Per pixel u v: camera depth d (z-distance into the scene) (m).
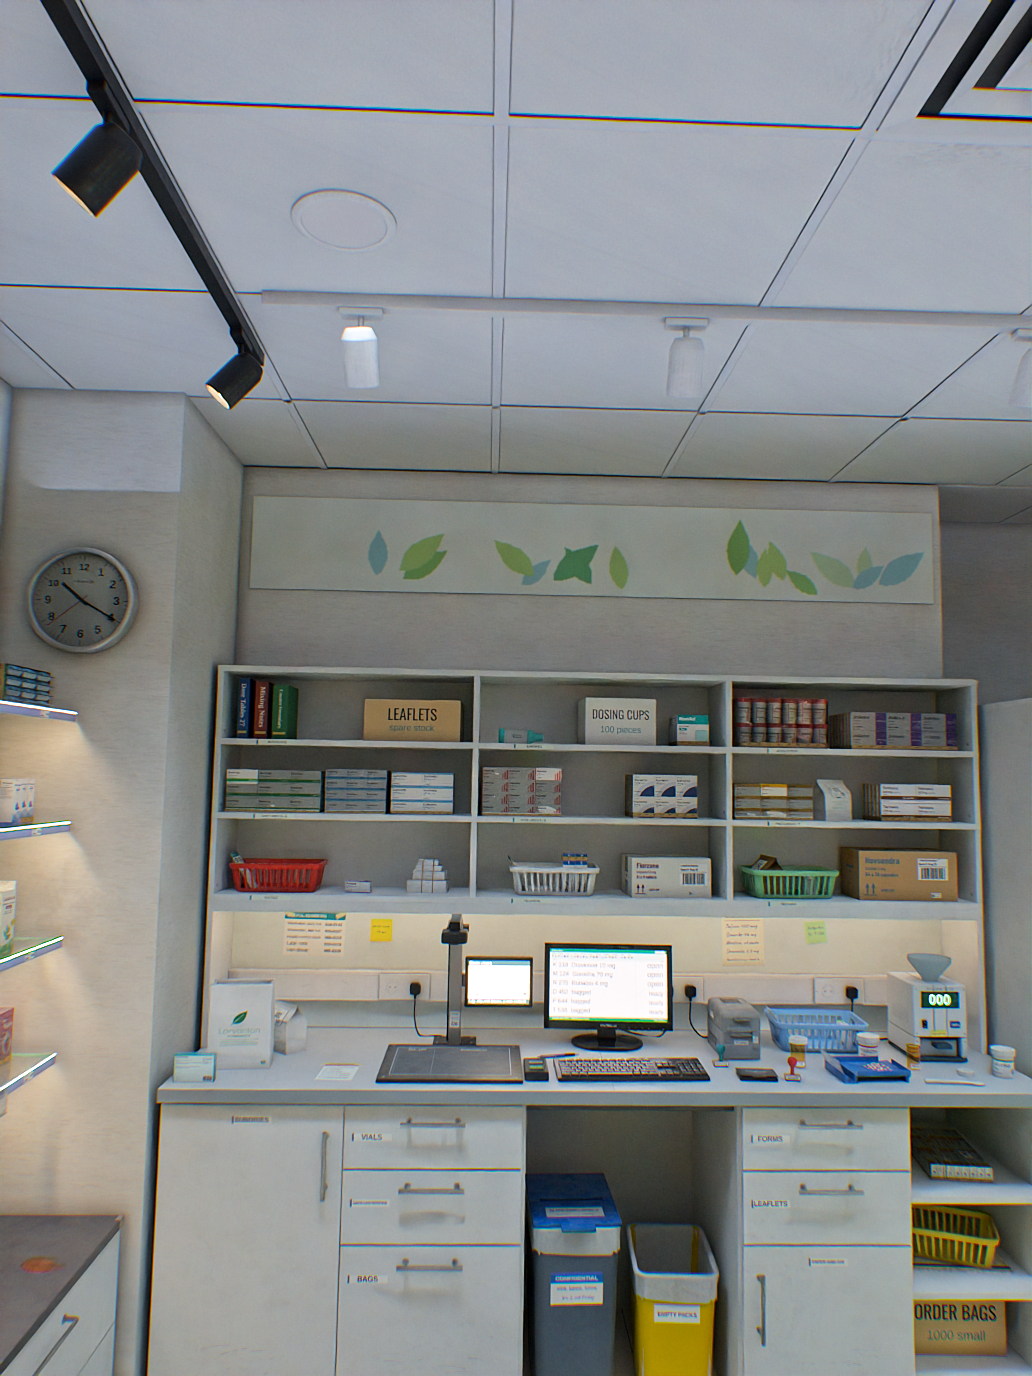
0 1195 2.539
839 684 3.195
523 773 3.109
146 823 2.643
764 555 3.456
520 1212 2.612
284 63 1.474
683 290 2.140
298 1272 2.578
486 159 1.695
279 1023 2.936
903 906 3.086
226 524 3.216
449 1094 2.610
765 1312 2.574
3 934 2.316
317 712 3.337
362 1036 3.131
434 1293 2.585
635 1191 3.218
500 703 3.362
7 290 2.184
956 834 3.241
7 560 2.698
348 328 2.145
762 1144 2.651
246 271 2.088
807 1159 2.651
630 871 3.117
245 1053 2.769
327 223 1.889
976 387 2.637
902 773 3.387
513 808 3.098
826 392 2.689
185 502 2.785
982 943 3.085
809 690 3.404
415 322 2.311
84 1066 2.577
